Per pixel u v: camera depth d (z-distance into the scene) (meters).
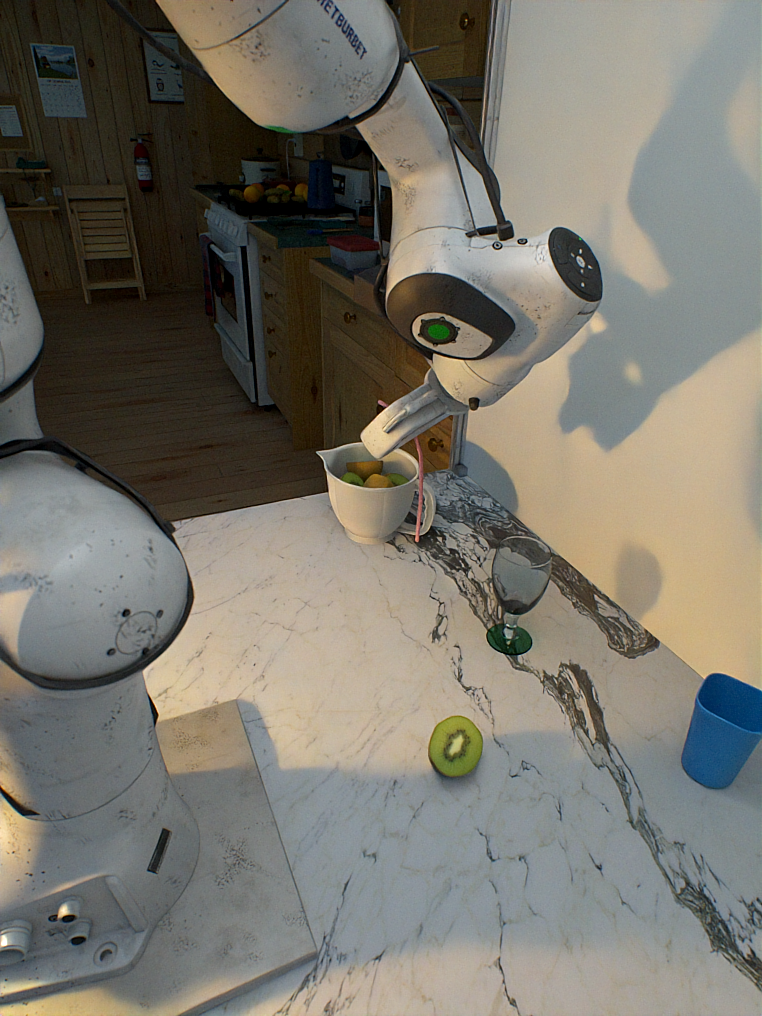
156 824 0.493
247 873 0.542
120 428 3.072
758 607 0.677
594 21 0.727
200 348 4.166
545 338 0.550
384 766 0.649
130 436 2.998
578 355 0.856
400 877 0.554
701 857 0.576
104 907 0.471
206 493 2.561
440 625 0.834
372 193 3.000
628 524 0.830
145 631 0.316
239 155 4.166
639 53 0.681
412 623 0.836
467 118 0.509
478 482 1.160
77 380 3.611
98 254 4.957
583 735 0.689
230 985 0.472
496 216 0.519
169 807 0.513
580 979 0.491
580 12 0.743
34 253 4.971
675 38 0.640
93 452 2.847
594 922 0.527
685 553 0.753
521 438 1.012
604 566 0.889
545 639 0.816
